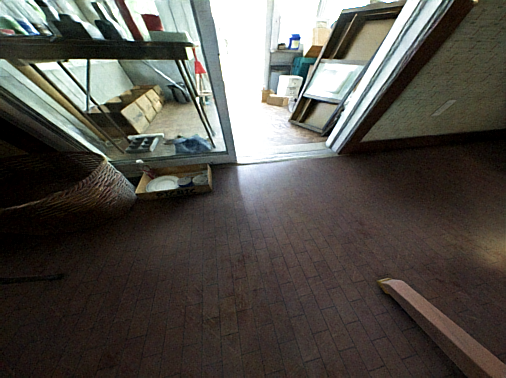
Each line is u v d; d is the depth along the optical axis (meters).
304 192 0.860
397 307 0.476
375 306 0.477
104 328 0.433
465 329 0.440
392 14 0.943
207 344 0.411
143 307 0.469
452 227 0.697
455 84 0.801
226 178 0.946
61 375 0.370
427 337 0.426
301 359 0.393
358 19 1.061
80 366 0.381
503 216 0.748
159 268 0.553
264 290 0.506
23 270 0.543
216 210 0.756
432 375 0.376
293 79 2.019
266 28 1.841
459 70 0.732
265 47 2.000
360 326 0.442
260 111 2.001
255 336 0.424
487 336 0.429
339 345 0.413
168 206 0.772
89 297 0.486
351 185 0.909
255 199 0.815
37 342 0.411
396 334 0.430
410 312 0.428
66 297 0.486
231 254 0.594
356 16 1.034
